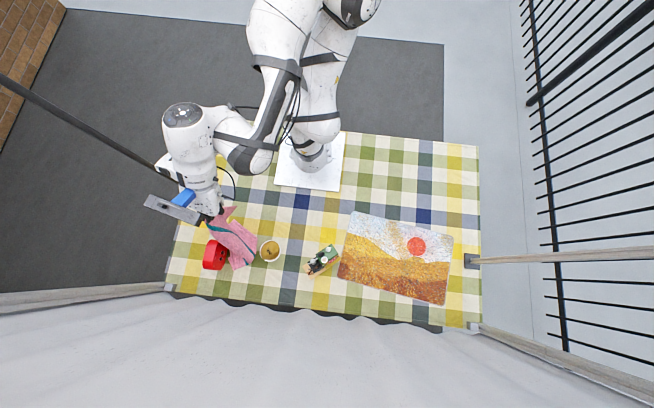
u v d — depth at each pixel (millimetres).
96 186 1939
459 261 1017
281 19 457
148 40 2272
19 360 338
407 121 2087
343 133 1140
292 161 1106
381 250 1023
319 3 480
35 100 483
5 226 1861
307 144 885
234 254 1011
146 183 1946
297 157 1030
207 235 1037
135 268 1793
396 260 1014
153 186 1941
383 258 1015
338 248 1027
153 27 2307
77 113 2090
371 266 1008
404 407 345
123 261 1805
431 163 1118
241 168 536
